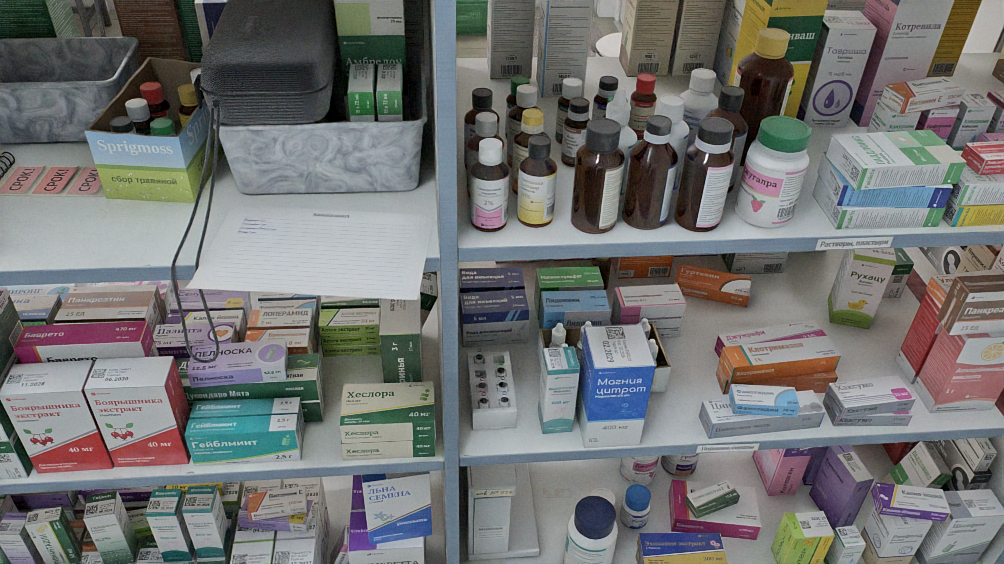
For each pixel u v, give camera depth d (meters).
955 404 1.022
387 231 0.800
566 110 0.893
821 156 0.919
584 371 0.948
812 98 0.948
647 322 1.047
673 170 0.763
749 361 1.010
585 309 1.073
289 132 0.793
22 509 1.137
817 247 0.805
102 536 1.049
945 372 0.994
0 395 0.847
